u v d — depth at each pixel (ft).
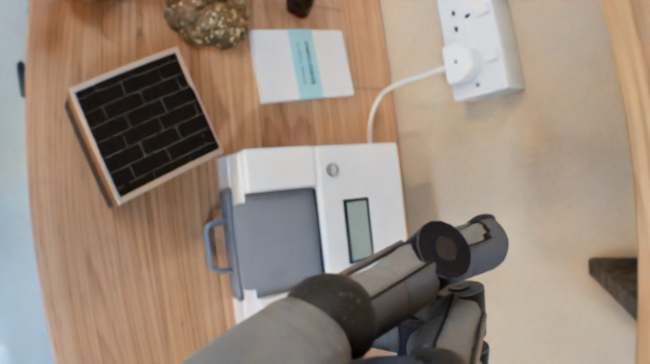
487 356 0.455
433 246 0.384
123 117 1.452
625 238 1.469
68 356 1.492
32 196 1.479
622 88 0.883
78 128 1.478
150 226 1.722
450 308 0.400
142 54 1.744
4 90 3.414
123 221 1.665
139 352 1.646
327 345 0.288
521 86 1.773
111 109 1.431
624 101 0.883
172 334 1.727
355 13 2.358
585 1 1.502
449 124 2.163
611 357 1.509
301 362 0.268
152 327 1.687
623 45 0.864
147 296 1.689
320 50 2.168
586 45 1.532
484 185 2.022
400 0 2.340
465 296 0.426
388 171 1.999
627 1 0.837
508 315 1.943
